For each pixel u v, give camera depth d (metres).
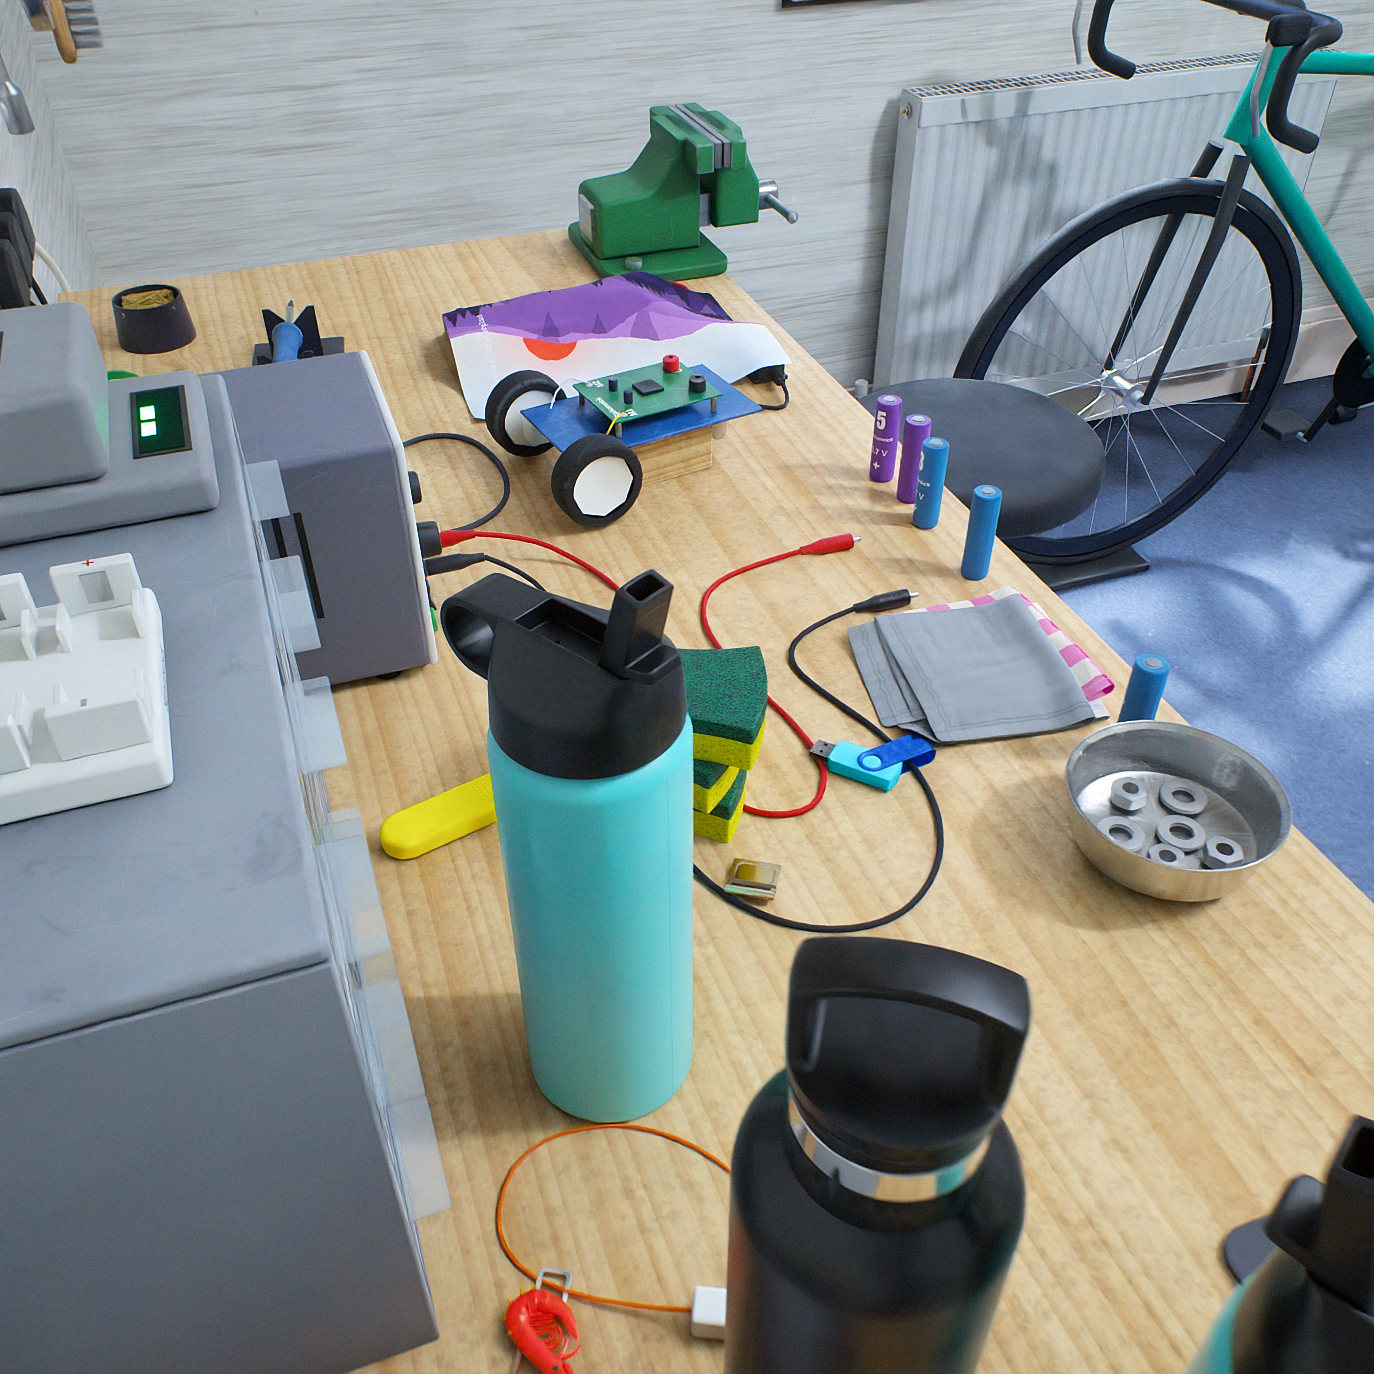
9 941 0.328
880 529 0.910
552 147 2.017
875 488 0.954
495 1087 0.557
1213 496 2.494
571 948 0.468
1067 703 0.741
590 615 0.428
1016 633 0.787
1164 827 0.656
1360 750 1.917
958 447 1.497
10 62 1.459
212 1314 0.411
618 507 0.919
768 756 0.723
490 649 0.464
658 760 0.427
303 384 0.734
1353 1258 0.243
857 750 0.712
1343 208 2.649
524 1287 0.489
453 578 0.863
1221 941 0.619
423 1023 0.583
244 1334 0.424
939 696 0.746
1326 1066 0.564
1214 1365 0.280
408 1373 0.464
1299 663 2.082
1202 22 2.279
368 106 1.889
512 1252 0.499
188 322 1.155
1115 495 2.498
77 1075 0.324
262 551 0.573
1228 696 2.017
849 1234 0.286
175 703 0.402
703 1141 0.536
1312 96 2.337
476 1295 0.486
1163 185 1.853
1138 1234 0.504
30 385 0.451
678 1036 0.528
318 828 0.466
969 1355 0.316
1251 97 1.590
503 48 1.905
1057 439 1.512
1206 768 0.680
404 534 0.712
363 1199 0.401
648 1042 0.512
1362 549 2.345
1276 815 0.637
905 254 2.248
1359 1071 0.562
